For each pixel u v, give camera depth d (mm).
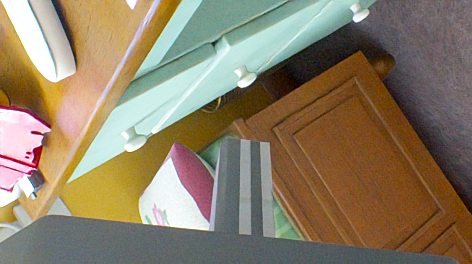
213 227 172
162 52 686
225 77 1004
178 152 1171
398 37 1412
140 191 1530
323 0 881
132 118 837
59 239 138
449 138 1435
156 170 1561
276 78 1760
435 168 1360
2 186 837
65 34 559
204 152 1270
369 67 1378
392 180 1304
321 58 1652
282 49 1116
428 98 1427
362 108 1332
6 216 1400
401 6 1364
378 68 1412
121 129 866
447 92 1376
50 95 695
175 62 751
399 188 1305
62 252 135
